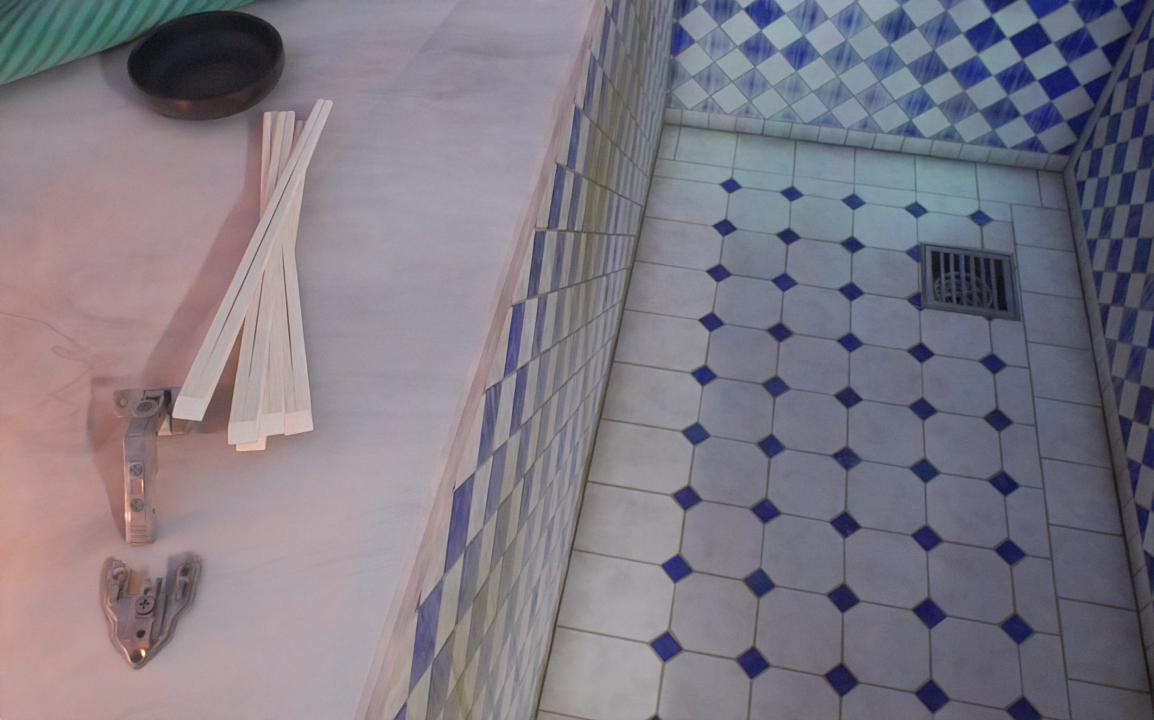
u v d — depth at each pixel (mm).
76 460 464
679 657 1224
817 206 1728
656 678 1208
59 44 632
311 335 511
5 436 473
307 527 442
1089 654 1226
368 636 411
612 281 1325
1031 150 1760
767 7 1649
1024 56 1627
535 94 637
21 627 413
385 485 456
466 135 611
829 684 1204
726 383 1488
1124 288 1448
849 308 1581
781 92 1769
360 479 458
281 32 680
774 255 1655
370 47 669
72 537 439
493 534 712
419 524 445
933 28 1621
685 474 1388
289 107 629
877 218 1709
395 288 532
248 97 603
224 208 571
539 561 994
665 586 1283
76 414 481
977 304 1693
